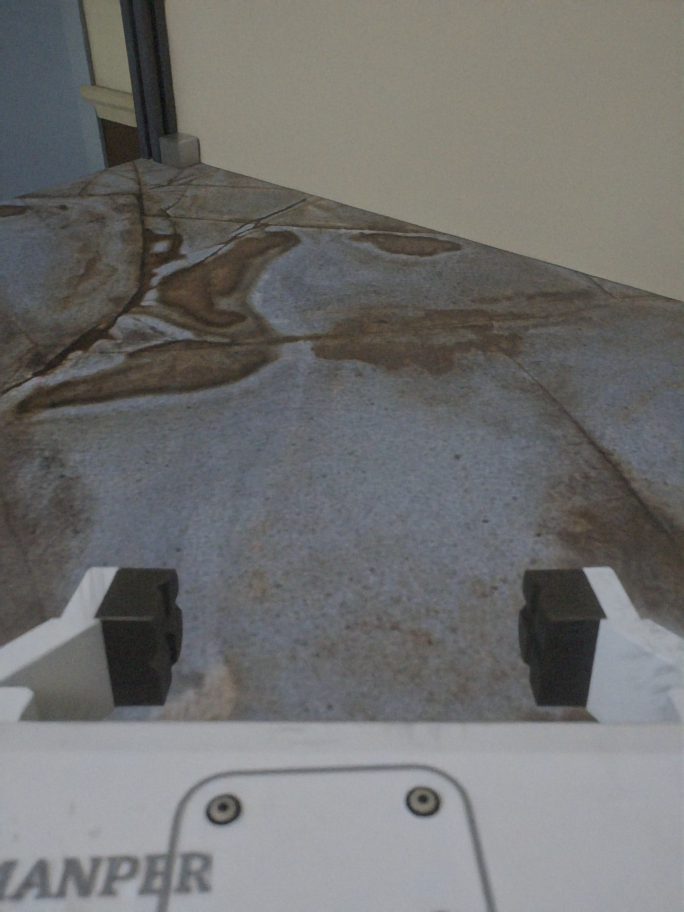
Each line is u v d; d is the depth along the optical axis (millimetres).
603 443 440
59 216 688
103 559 360
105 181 762
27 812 77
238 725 89
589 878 71
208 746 85
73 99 1612
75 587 346
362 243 656
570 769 82
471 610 341
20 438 431
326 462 420
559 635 123
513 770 82
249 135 755
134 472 410
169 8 738
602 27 525
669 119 528
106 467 413
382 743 86
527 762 83
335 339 526
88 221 680
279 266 616
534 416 460
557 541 376
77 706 120
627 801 78
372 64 640
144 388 473
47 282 584
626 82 533
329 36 651
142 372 488
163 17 743
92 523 378
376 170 688
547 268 625
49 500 391
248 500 394
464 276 609
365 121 670
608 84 540
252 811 77
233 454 424
